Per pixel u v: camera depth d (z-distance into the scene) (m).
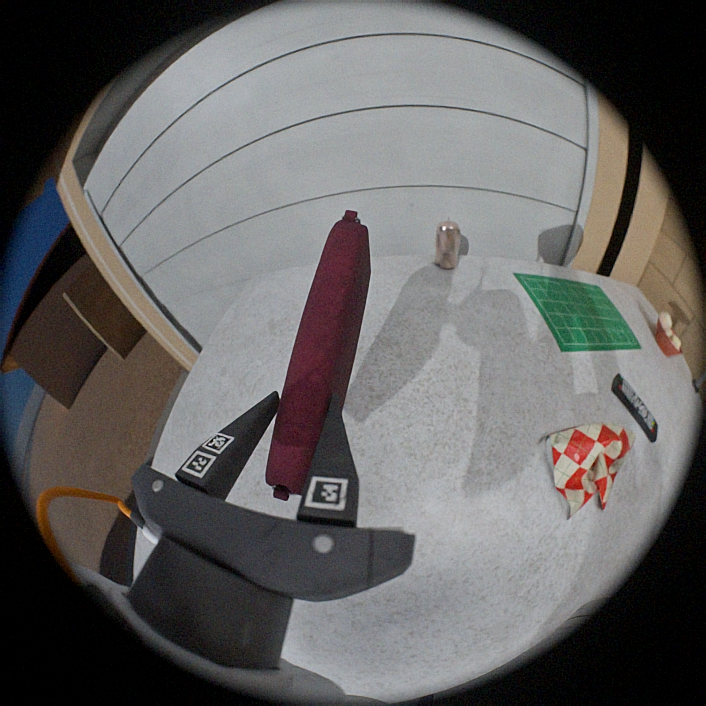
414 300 0.463
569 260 0.488
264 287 0.646
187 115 0.247
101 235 0.527
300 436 0.129
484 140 0.317
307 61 0.177
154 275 0.857
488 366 0.321
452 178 0.450
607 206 0.233
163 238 0.664
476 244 0.616
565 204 0.354
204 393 0.405
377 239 0.680
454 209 0.538
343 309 0.151
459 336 0.375
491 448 0.238
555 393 0.252
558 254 0.521
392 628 0.099
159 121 0.214
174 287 0.933
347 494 0.069
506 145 0.302
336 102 0.301
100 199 0.361
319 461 0.086
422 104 0.276
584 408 0.212
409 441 0.277
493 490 0.201
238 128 0.344
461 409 0.288
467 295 0.444
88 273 1.538
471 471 0.227
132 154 0.272
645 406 0.118
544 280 0.431
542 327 0.341
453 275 0.502
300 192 0.554
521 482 0.192
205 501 0.051
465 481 0.221
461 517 0.191
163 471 0.288
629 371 0.192
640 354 0.190
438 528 0.190
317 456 0.089
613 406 0.181
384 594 0.141
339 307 0.148
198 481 0.066
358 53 0.155
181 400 0.405
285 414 0.132
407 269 0.552
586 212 0.311
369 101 0.293
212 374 0.438
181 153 0.365
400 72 0.199
